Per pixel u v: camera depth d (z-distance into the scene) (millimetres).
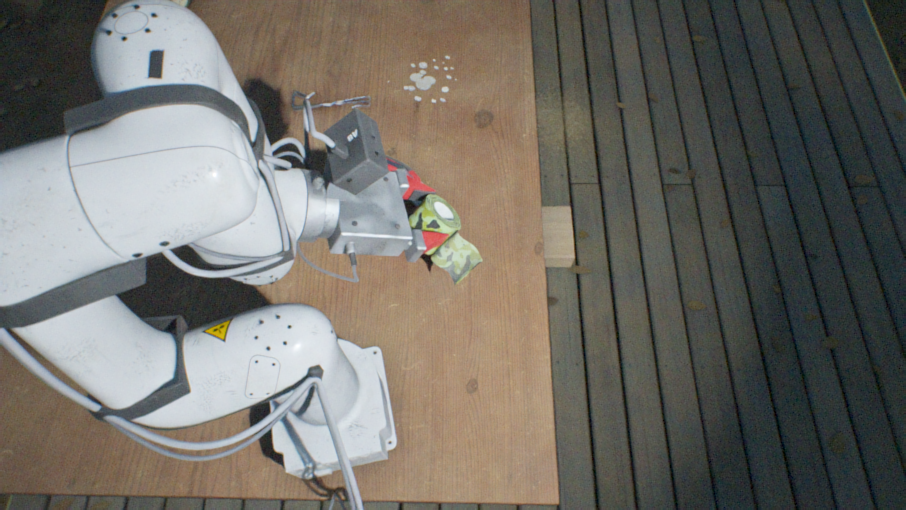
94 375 392
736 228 1706
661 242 1684
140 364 428
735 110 1913
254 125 455
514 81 949
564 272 1646
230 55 980
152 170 309
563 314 1591
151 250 338
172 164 311
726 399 1485
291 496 675
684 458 1422
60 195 303
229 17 1019
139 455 696
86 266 329
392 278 796
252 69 965
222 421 713
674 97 1923
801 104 1904
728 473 1407
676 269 1659
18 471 690
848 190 1763
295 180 580
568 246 853
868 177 1774
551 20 2083
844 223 1708
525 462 689
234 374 458
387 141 898
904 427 1451
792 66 1977
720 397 1488
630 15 2089
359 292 787
